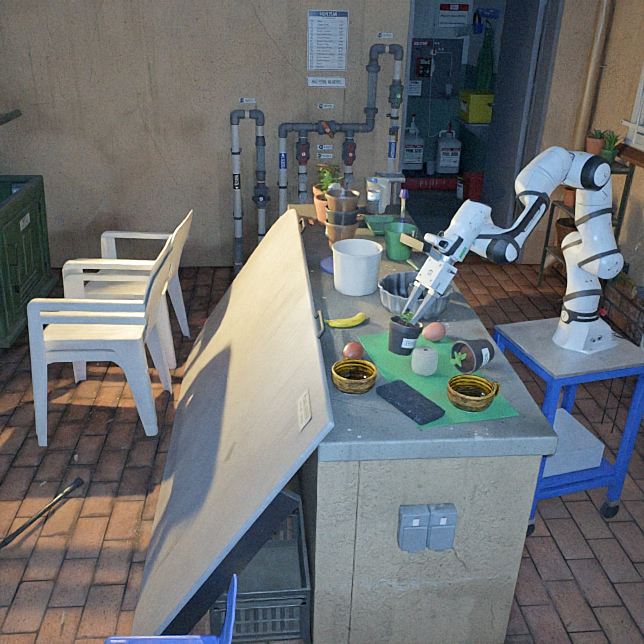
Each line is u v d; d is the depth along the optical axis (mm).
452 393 1798
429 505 1803
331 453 1688
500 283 4763
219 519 1930
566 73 4532
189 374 3360
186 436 2759
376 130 4595
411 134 7143
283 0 4198
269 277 2972
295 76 4400
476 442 1710
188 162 4586
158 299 2970
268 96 4440
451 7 6892
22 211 3932
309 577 2151
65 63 4254
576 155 2046
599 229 2162
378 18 4288
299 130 4435
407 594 1956
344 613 1969
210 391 2808
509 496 1824
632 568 2383
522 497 1829
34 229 4197
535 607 2220
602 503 2690
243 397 2356
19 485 2705
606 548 2467
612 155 3977
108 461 2855
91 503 2618
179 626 1897
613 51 4159
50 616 2142
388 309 2352
